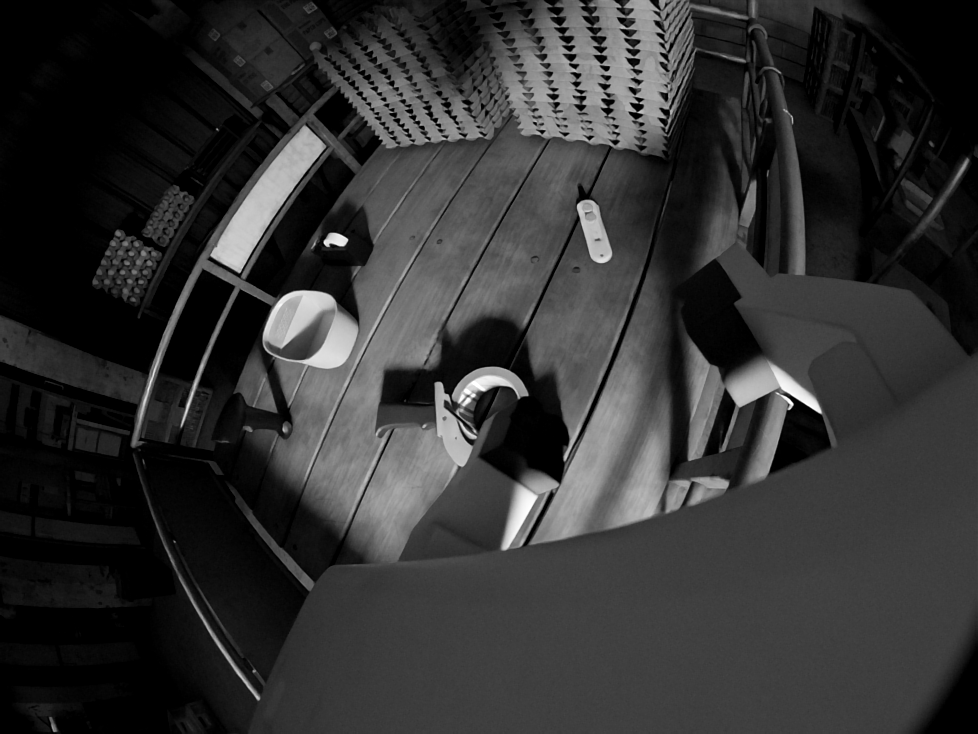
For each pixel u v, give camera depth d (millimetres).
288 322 582
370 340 584
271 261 1747
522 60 363
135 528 2165
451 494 74
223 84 1157
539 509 410
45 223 619
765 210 268
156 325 1586
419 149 684
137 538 2073
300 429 595
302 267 725
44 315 826
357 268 640
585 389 422
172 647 1681
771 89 174
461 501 75
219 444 709
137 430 518
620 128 420
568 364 438
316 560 517
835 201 725
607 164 485
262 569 487
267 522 583
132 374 1550
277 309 605
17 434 1453
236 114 1340
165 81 809
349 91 515
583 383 425
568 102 415
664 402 381
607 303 435
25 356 768
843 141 686
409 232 608
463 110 518
